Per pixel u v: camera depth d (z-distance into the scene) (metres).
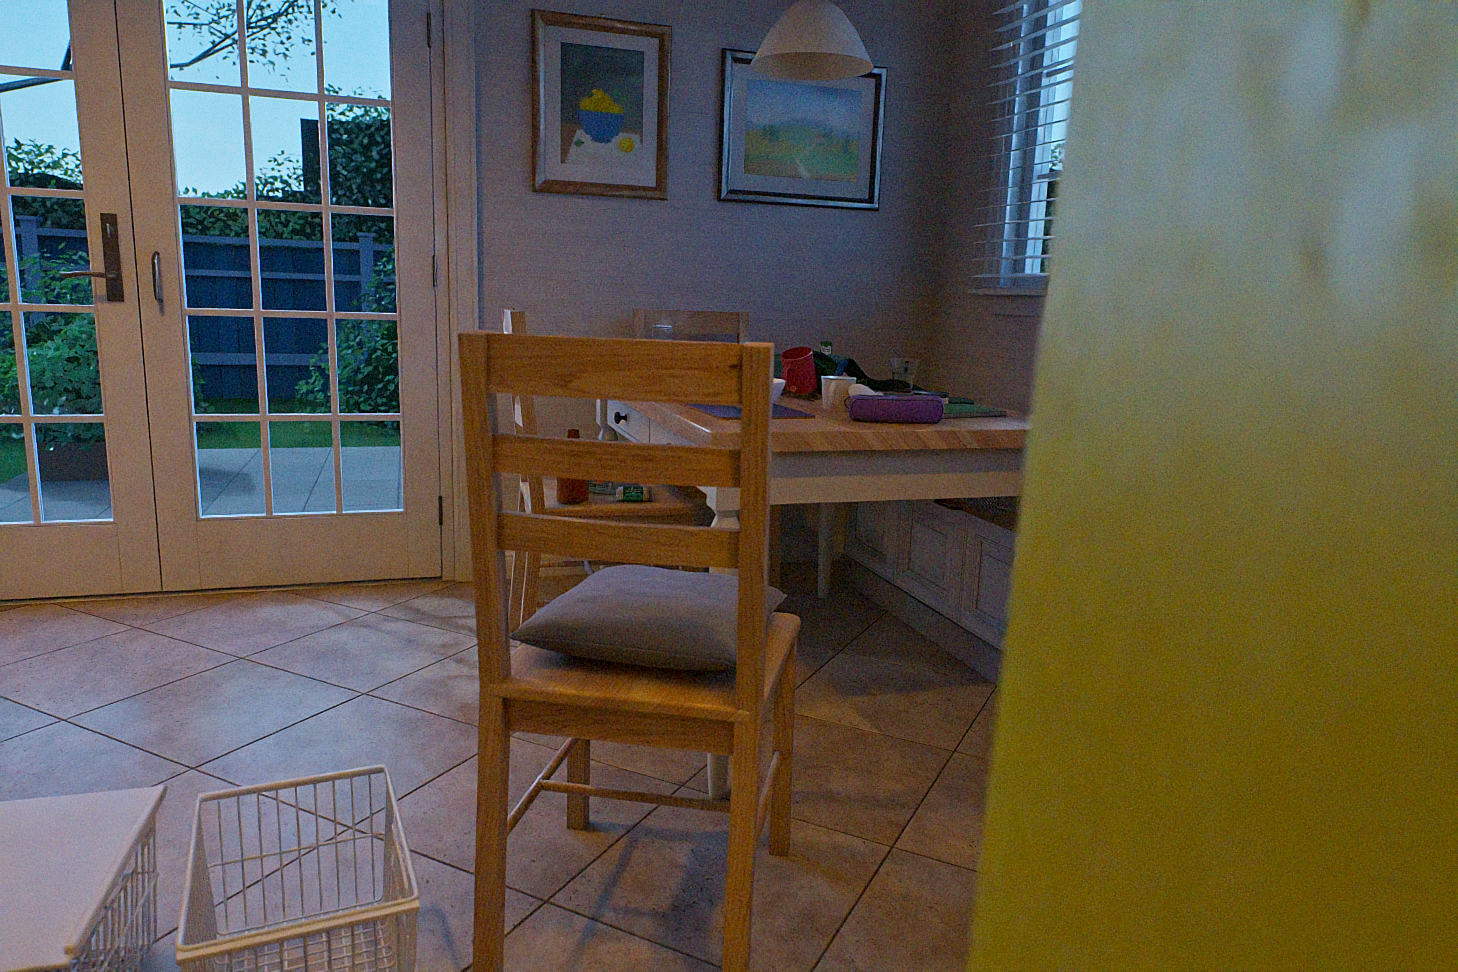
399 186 3.113
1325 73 0.173
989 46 3.377
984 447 1.989
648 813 1.934
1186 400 0.230
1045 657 0.355
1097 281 0.321
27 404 2.920
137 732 2.196
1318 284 0.170
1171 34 0.262
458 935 1.549
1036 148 3.221
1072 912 0.294
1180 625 0.223
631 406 2.452
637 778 2.068
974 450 2.029
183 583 3.140
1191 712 0.213
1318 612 0.161
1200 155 0.233
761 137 3.430
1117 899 0.253
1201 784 0.204
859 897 1.687
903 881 1.735
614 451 1.255
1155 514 0.246
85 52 2.791
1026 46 3.199
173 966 1.458
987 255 3.383
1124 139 0.301
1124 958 0.244
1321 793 0.156
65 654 2.627
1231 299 0.208
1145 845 0.235
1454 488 0.128
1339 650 0.154
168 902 1.605
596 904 1.640
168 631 2.822
